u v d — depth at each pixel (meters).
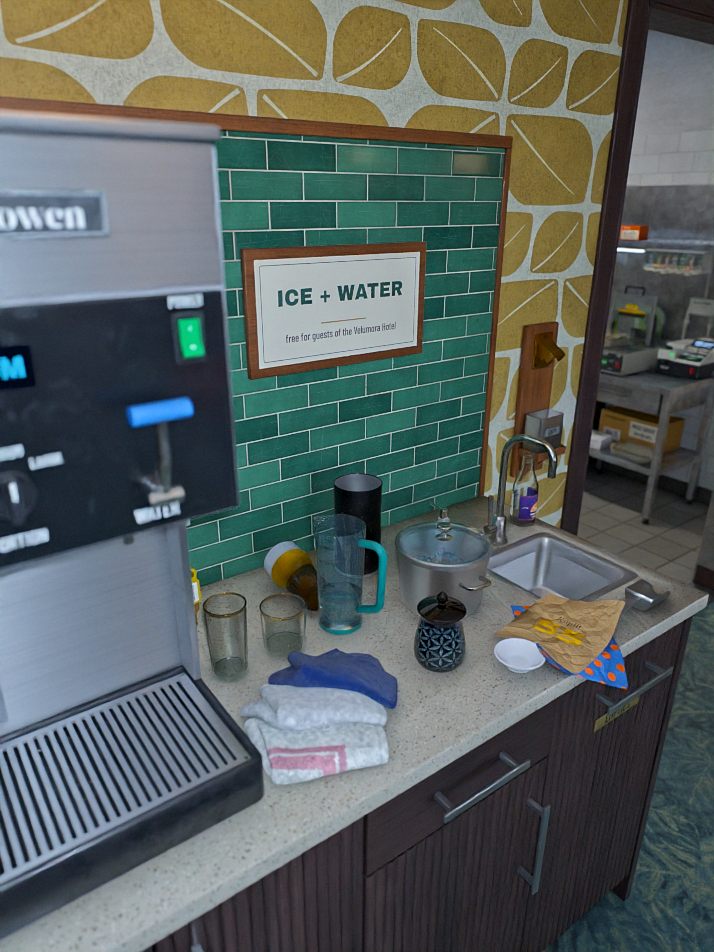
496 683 1.129
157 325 0.626
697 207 3.670
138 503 0.669
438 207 1.468
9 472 0.589
